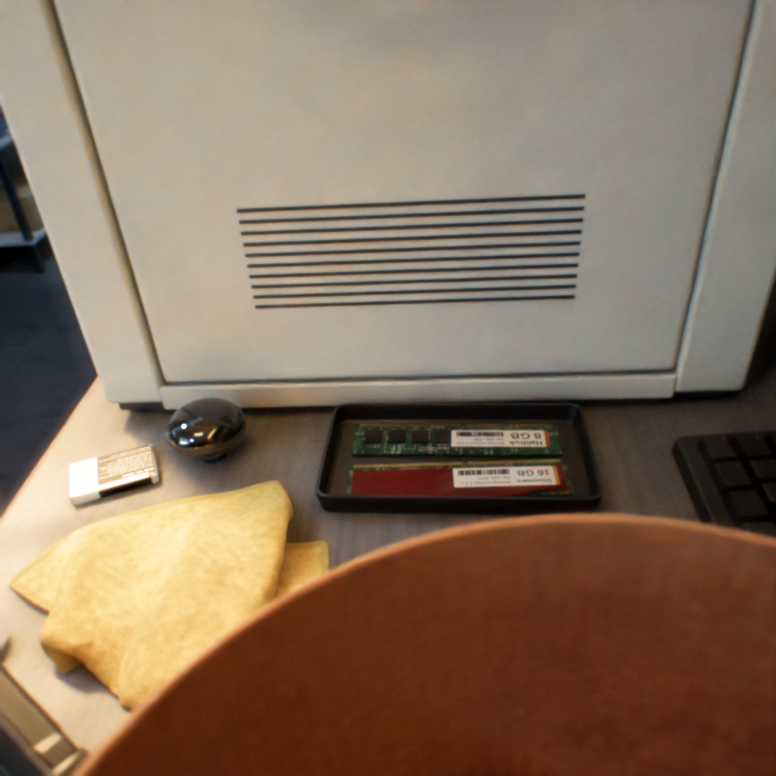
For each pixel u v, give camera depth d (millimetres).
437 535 157
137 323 454
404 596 163
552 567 167
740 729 180
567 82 360
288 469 448
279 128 379
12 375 2386
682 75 356
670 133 373
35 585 376
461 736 196
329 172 392
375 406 474
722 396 486
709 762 190
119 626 335
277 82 365
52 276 3042
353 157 386
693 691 181
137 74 366
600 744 200
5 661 343
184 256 425
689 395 475
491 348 454
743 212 396
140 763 129
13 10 350
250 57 359
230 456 462
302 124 377
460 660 181
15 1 348
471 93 365
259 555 360
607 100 364
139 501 432
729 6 338
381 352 459
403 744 190
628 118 369
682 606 168
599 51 351
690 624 170
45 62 364
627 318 438
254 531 378
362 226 409
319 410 499
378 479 422
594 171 386
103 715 316
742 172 383
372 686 174
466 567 164
